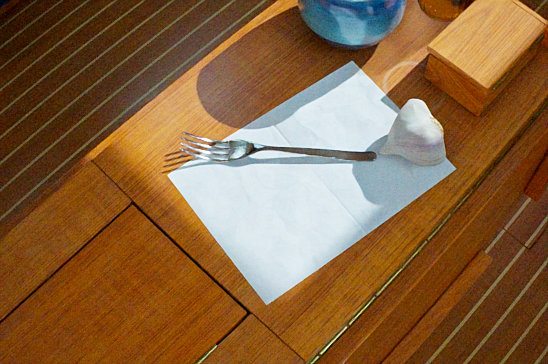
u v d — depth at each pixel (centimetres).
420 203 71.9
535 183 101.3
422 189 72.6
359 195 72.3
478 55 74.5
